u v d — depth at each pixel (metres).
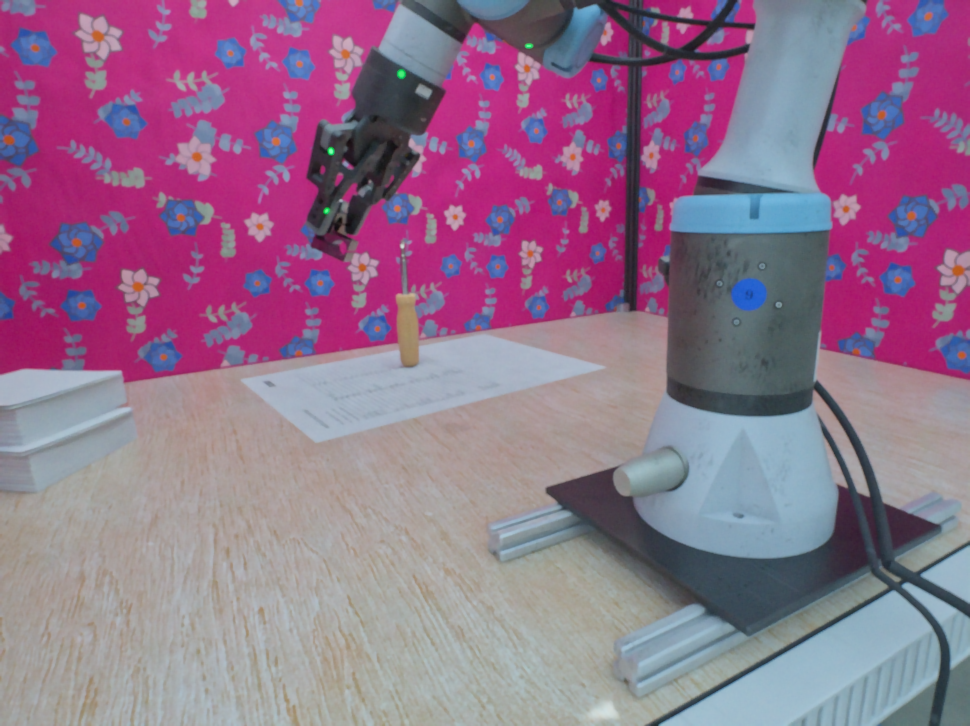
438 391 0.772
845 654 0.317
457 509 0.477
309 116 0.904
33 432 0.533
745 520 0.354
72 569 0.410
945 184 0.737
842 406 0.672
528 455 0.572
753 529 0.351
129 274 0.832
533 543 0.413
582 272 1.199
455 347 0.999
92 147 0.785
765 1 0.425
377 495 0.503
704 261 0.349
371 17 0.918
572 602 0.362
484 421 0.663
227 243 0.884
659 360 0.882
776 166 0.433
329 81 0.908
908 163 0.771
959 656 0.365
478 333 1.099
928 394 0.700
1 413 0.521
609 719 0.280
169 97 0.815
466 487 0.513
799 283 0.337
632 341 1.002
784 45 0.419
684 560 0.355
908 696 0.338
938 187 0.745
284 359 0.956
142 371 0.863
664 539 0.377
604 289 1.234
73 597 0.380
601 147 1.164
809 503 0.354
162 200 0.834
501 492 0.502
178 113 0.823
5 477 0.527
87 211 0.795
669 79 1.096
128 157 0.806
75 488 0.532
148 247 0.837
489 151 1.054
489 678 0.306
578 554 0.411
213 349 0.903
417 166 0.998
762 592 0.324
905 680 0.334
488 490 0.506
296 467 0.562
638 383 0.779
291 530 0.453
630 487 0.356
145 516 0.480
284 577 0.396
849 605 0.350
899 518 0.391
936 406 0.661
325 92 0.908
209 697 0.299
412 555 0.416
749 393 0.351
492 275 1.104
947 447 0.557
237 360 0.922
